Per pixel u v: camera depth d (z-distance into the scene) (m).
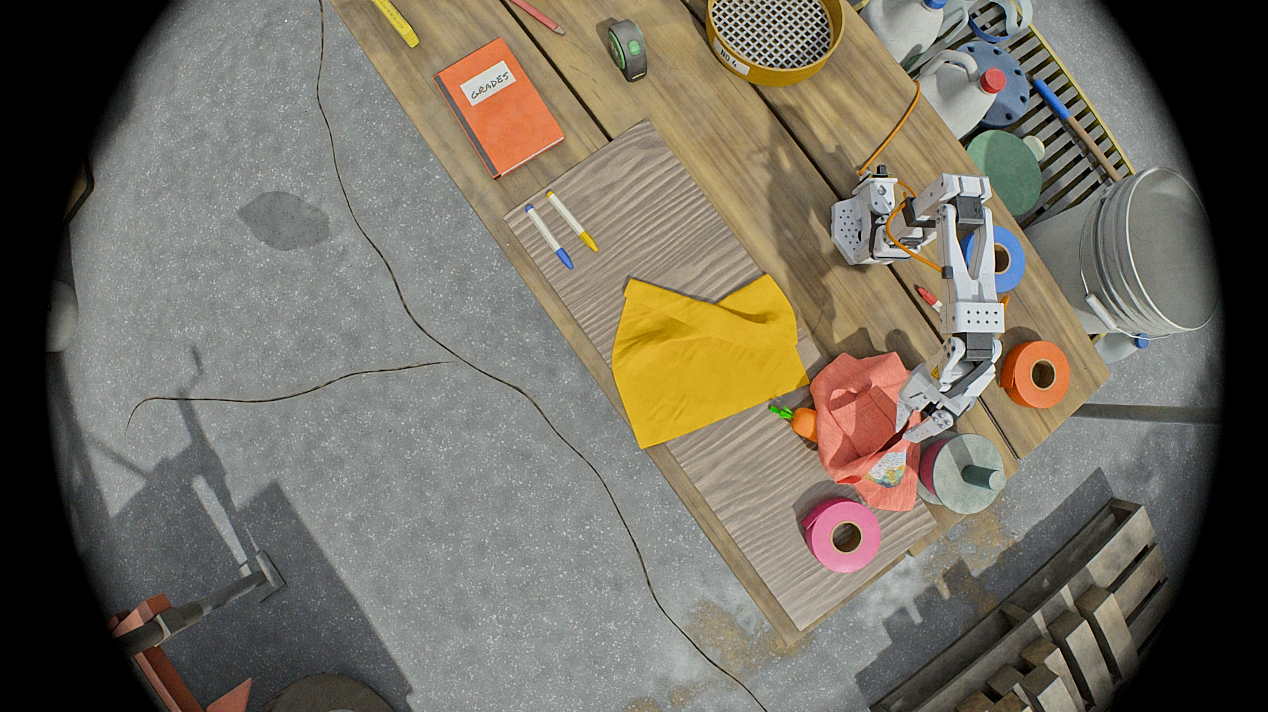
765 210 0.735
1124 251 0.756
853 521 0.687
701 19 0.749
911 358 0.729
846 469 0.646
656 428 0.719
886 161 0.739
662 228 0.731
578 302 0.726
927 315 0.734
